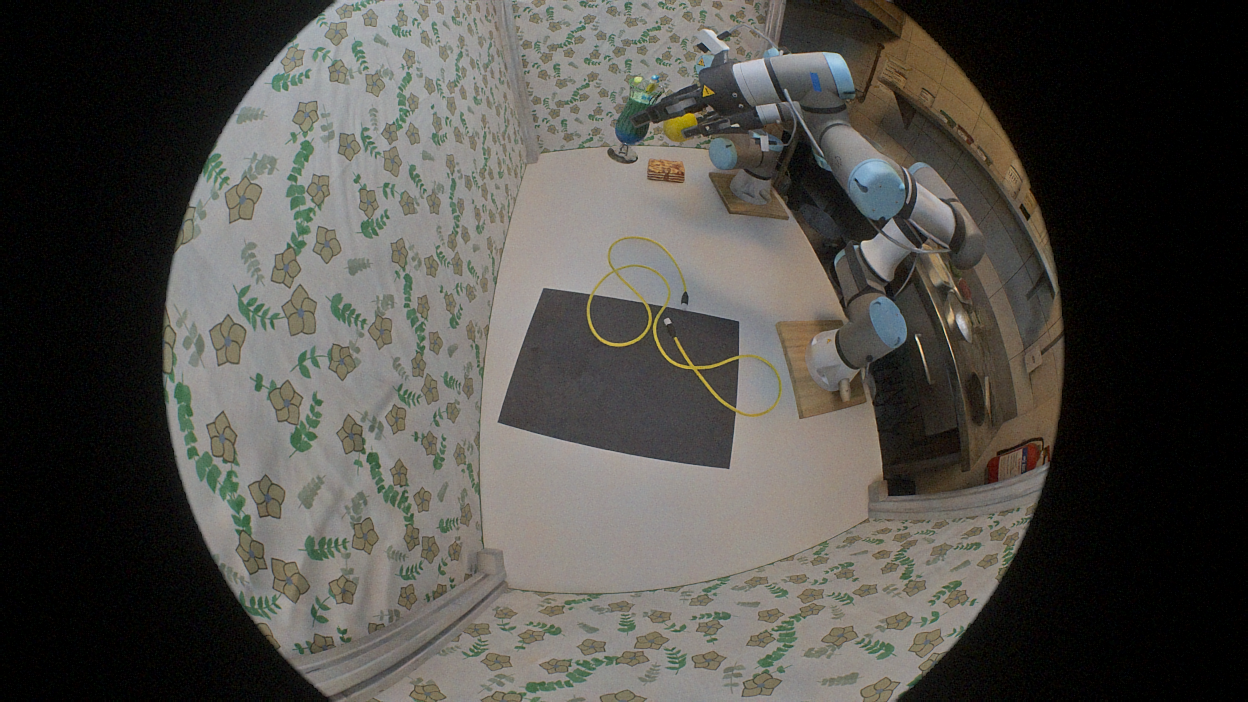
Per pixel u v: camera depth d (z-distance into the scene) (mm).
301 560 64
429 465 294
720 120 360
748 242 629
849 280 372
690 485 421
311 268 129
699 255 608
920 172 155
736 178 659
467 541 333
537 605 294
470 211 441
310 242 122
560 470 435
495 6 246
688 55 481
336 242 155
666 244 621
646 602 305
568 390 489
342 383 172
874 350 321
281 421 94
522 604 292
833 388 441
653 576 359
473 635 182
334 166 122
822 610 157
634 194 702
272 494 65
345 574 103
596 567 368
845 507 373
